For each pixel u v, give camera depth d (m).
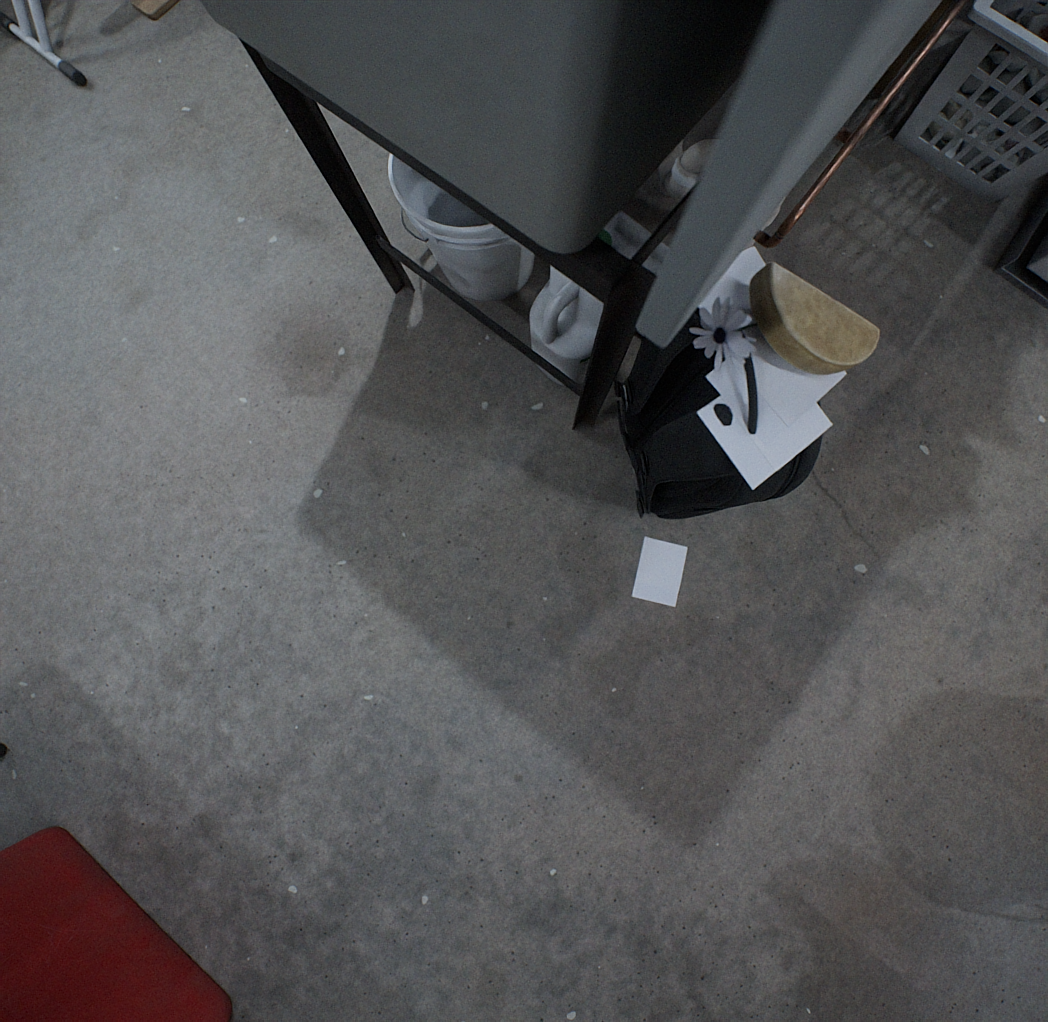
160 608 0.798
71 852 0.712
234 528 0.821
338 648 0.789
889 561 0.812
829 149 0.946
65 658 0.784
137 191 0.931
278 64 0.374
